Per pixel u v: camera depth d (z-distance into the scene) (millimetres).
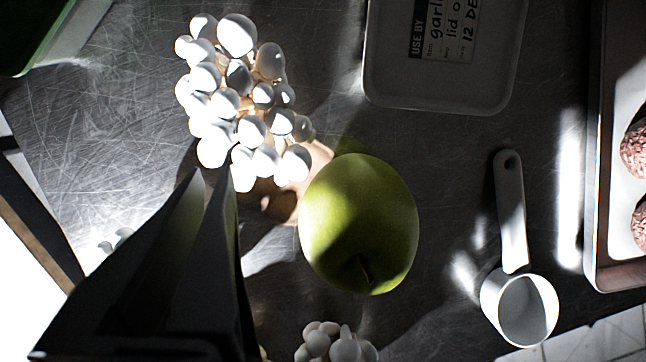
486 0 215
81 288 114
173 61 269
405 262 216
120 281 115
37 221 362
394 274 217
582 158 303
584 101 292
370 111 285
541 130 296
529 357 1416
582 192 310
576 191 309
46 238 361
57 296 348
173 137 282
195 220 159
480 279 324
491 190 305
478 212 309
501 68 225
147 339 98
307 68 275
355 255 232
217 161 211
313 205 223
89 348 97
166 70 270
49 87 269
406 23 216
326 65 275
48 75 267
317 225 214
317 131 286
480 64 224
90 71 268
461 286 325
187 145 284
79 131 277
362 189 211
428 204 305
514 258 291
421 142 293
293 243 307
